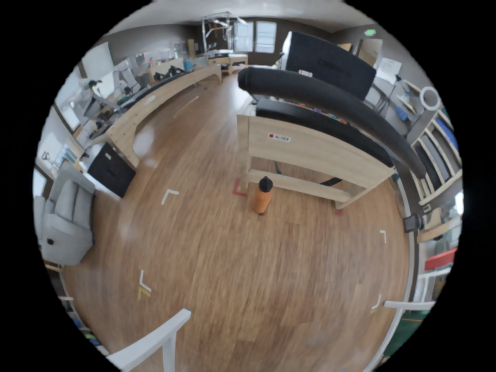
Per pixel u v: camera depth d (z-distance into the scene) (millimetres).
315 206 670
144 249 521
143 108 624
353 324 279
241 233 601
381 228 584
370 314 273
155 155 845
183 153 839
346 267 497
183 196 682
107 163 448
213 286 476
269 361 230
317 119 257
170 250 540
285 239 589
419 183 400
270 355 261
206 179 735
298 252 558
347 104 106
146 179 736
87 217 429
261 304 440
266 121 297
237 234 598
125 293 350
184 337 298
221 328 364
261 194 462
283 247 571
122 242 514
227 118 1054
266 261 541
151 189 699
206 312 405
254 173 554
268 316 406
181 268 504
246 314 413
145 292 399
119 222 572
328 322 342
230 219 631
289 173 768
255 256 552
